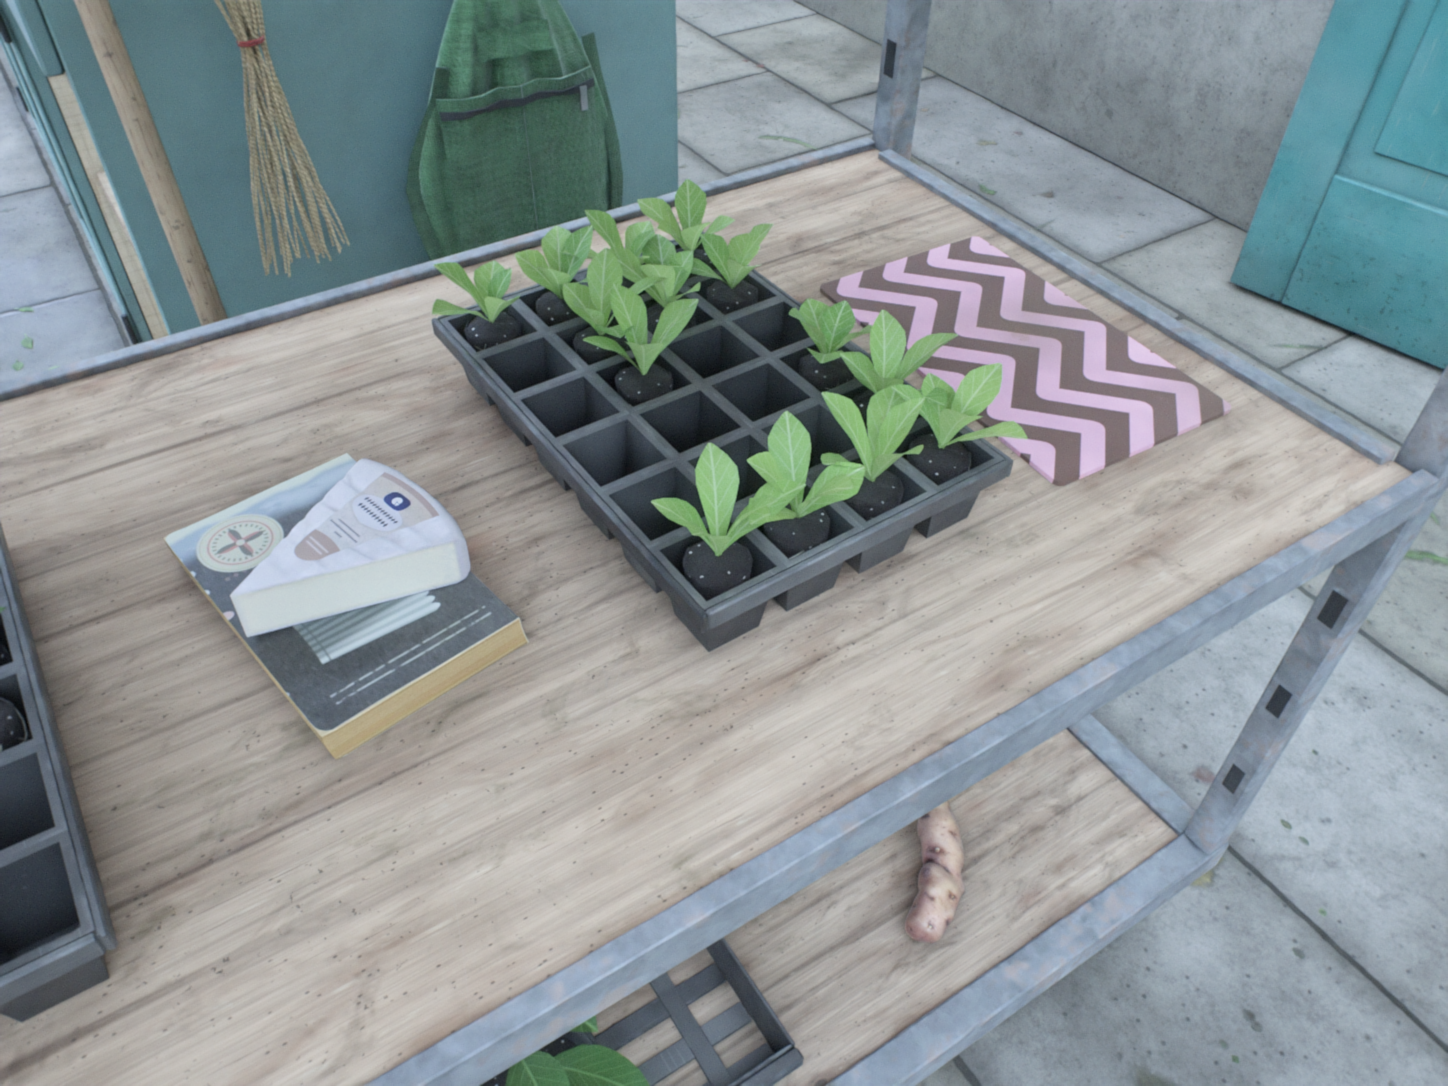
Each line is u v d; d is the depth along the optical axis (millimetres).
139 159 979
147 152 975
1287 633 1467
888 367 645
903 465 617
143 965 454
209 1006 443
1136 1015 1099
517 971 455
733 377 676
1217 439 713
